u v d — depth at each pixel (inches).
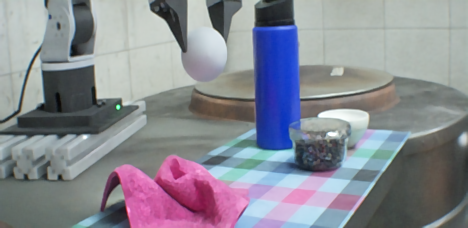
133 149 35.77
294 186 26.77
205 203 23.15
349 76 46.10
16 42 43.74
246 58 73.25
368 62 65.08
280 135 32.80
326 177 27.71
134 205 22.50
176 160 23.64
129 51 57.01
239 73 51.69
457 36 59.32
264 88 32.66
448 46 60.01
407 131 36.24
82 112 34.22
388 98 44.10
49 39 34.63
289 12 32.22
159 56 61.74
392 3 62.51
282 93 32.44
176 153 34.22
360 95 41.87
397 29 62.70
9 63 43.18
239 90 44.14
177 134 39.02
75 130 32.57
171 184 22.67
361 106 41.75
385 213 35.38
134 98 58.03
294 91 32.80
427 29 60.93
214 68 28.01
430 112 41.20
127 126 38.94
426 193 36.69
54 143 30.74
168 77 63.43
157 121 43.66
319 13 67.22
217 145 35.45
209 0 30.54
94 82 35.99
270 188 26.74
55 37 34.32
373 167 28.66
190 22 67.12
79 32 34.37
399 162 34.04
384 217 35.40
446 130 37.06
